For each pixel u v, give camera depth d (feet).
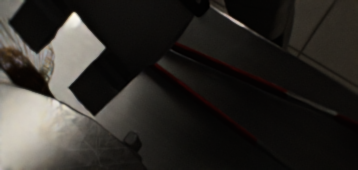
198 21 2.433
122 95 2.378
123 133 2.341
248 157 2.291
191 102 2.355
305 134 2.299
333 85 2.338
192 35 2.420
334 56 5.140
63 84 2.402
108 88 1.719
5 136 1.505
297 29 5.216
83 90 1.760
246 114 2.331
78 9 1.633
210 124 2.330
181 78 2.380
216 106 2.345
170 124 2.339
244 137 2.261
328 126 2.301
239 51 2.393
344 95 2.326
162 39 1.626
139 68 1.680
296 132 2.303
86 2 1.622
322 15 5.233
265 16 3.376
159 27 1.615
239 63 2.381
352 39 5.167
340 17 5.220
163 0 1.600
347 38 5.171
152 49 1.632
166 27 1.617
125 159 1.485
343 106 2.316
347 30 5.188
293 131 2.305
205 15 2.437
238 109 2.337
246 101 2.343
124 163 1.482
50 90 2.327
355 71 5.099
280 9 3.348
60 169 1.476
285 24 3.924
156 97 2.368
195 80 2.375
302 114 2.318
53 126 1.511
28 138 1.502
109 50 1.652
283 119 2.318
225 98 2.351
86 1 1.622
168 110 2.352
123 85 1.719
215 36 2.413
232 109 2.339
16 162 1.483
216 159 2.296
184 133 2.327
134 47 1.627
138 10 1.610
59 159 1.484
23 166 1.479
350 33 5.180
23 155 1.488
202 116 2.339
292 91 2.342
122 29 1.622
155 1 1.602
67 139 1.500
